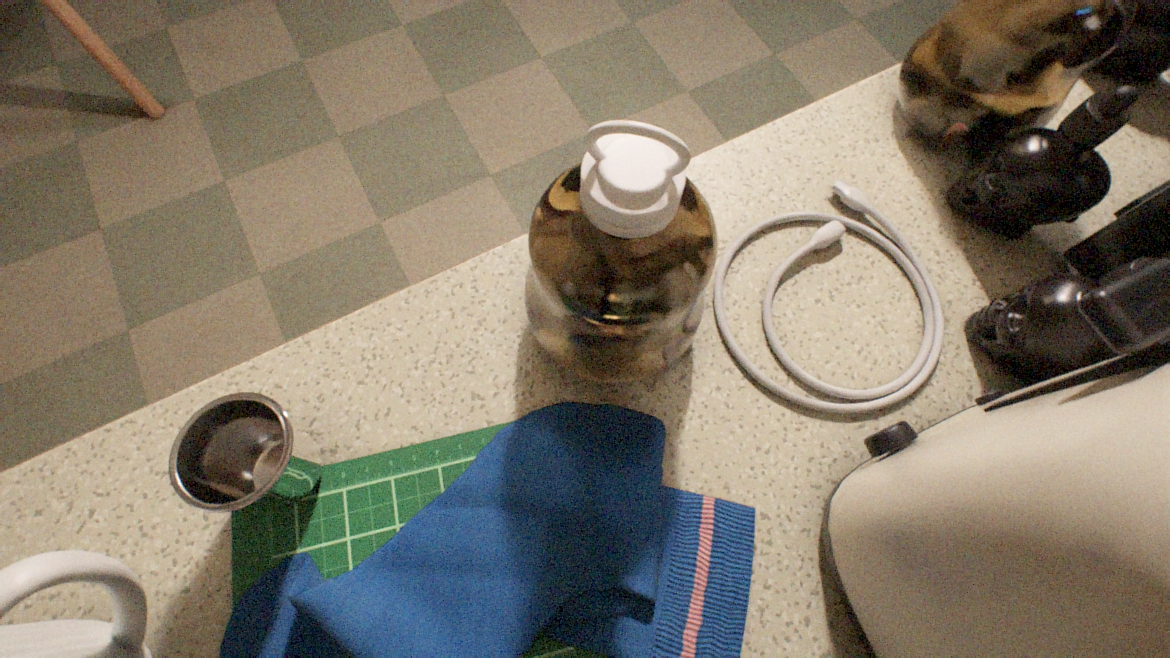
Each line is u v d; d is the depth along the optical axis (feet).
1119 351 0.586
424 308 1.144
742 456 1.044
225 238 4.606
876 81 1.396
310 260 4.544
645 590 0.917
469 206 4.764
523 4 5.676
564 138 5.052
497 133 5.060
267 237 4.617
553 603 0.882
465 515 0.980
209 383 1.078
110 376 4.155
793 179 1.280
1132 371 0.617
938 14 5.728
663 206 0.707
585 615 0.911
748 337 1.133
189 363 4.202
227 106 5.121
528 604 0.903
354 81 5.258
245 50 5.379
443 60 5.377
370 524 0.979
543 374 1.096
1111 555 0.470
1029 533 0.544
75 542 0.968
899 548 0.746
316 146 4.970
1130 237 1.031
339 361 1.099
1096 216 1.257
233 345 4.261
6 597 0.599
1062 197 1.067
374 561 0.948
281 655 0.895
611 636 0.914
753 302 1.163
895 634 0.800
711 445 1.050
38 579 0.620
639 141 0.725
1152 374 0.569
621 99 5.233
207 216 4.682
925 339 1.122
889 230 1.208
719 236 1.220
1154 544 0.443
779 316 1.152
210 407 0.861
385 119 5.098
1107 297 0.583
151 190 4.769
